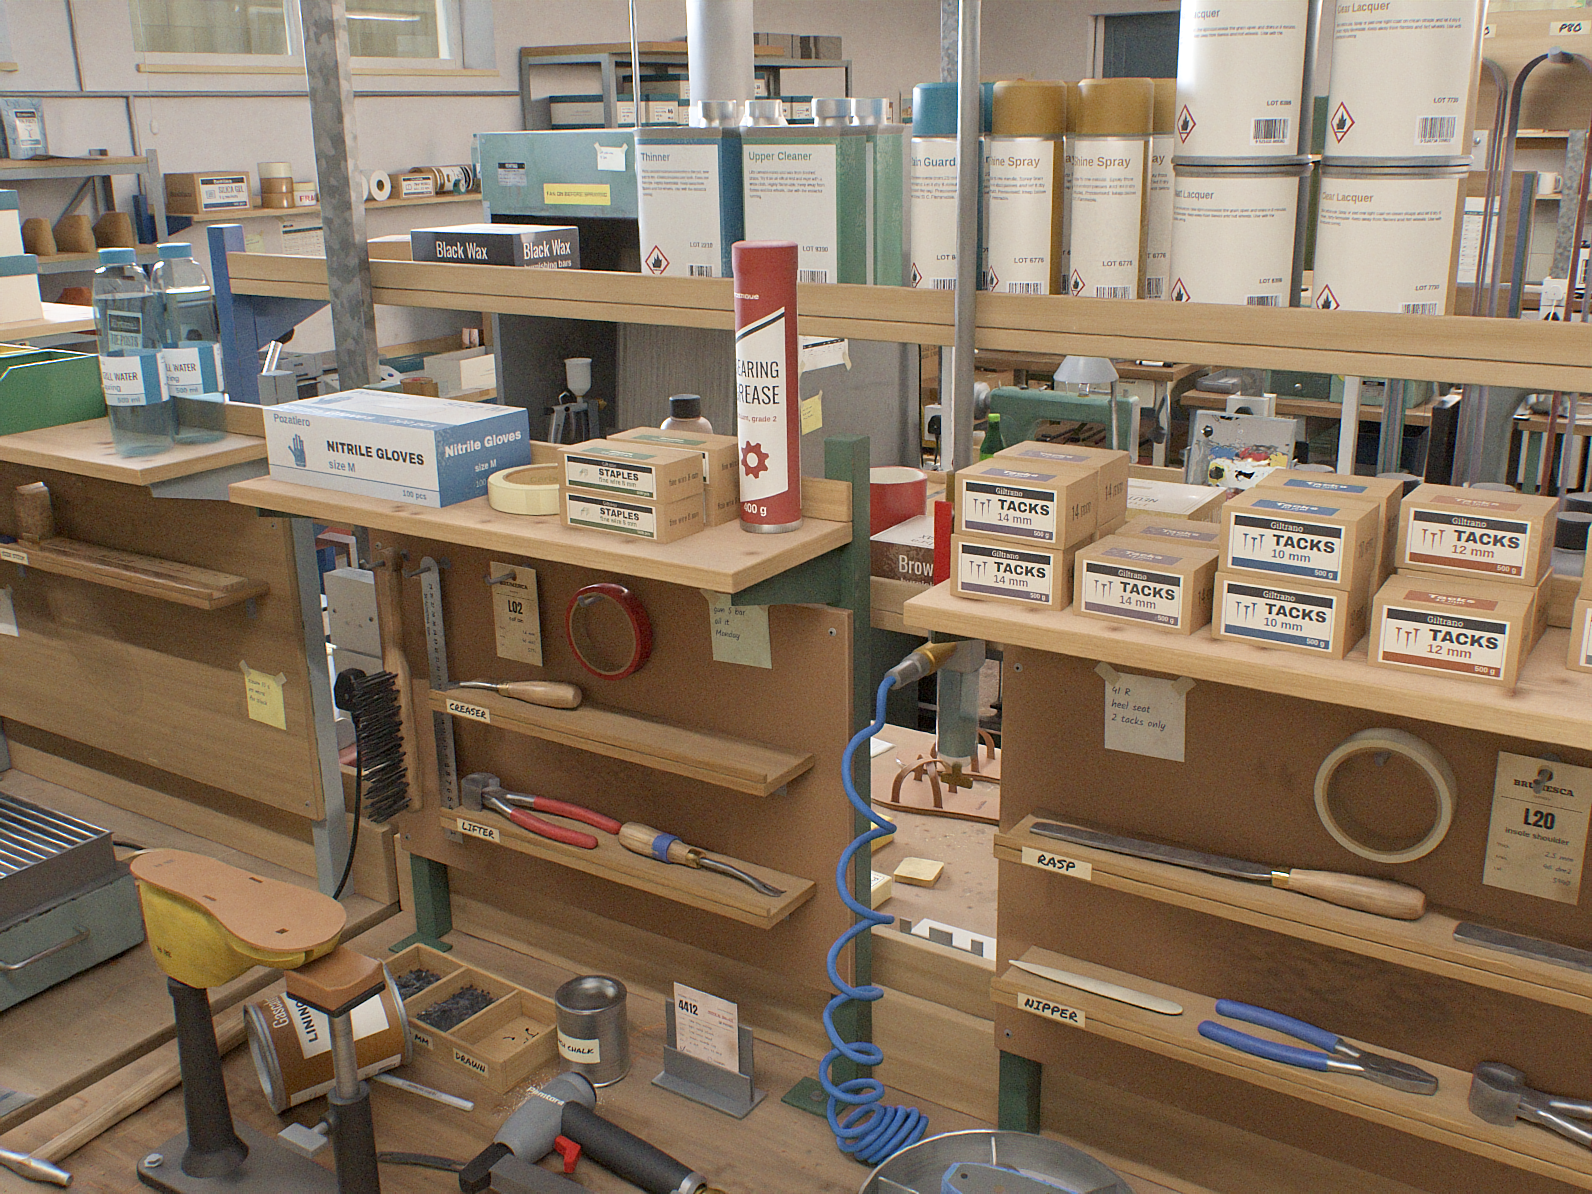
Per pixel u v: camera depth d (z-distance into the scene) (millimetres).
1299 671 975
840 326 1404
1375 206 1152
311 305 1958
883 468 1613
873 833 1334
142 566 1838
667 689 1499
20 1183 1416
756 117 1528
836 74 8141
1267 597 1007
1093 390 5740
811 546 1294
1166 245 1339
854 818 1430
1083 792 1276
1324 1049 1185
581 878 1636
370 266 1714
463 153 6041
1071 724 1266
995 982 1273
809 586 1326
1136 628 1058
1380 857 1113
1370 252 1162
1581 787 1040
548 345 4075
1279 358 1196
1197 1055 1186
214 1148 1405
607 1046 1531
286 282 1797
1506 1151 1071
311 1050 1474
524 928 1773
